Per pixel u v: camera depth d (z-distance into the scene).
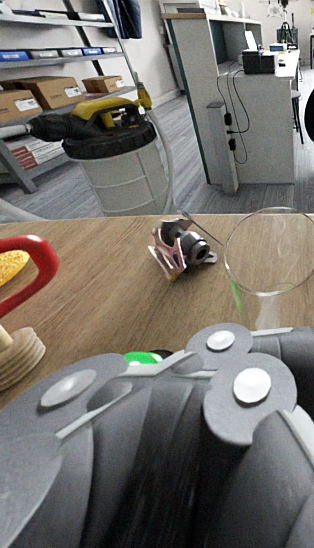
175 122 2.795
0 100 1.590
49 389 0.051
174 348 0.202
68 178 1.805
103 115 0.934
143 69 3.218
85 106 0.879
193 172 1.787
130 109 1.010
